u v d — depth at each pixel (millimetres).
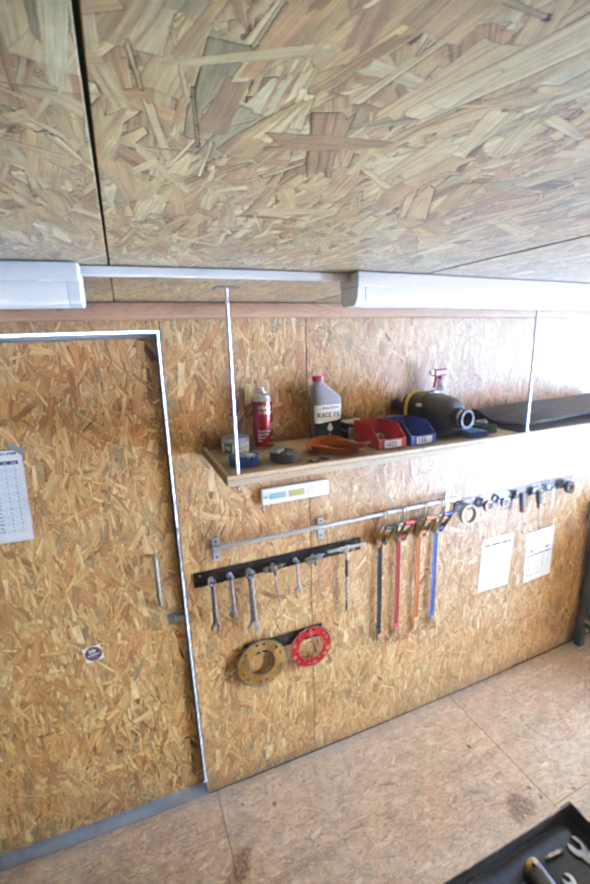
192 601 1520
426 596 1971
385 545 1769
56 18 167
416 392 1558
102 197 378
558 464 2149
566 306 1063
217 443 1437
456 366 1760
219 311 1307
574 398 1921
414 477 1796
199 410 1391
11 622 1330
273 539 1597
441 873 1419
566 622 2481
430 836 1537
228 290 1053
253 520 1549
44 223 446
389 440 1345
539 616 2361
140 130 263
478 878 760
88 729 1503
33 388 1225
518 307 1010
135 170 324
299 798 1697
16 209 397
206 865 1468
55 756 1475
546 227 525
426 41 190
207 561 1511
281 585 1653
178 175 337
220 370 1391
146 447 1383
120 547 1416
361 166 332
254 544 1571
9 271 606
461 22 178
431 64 207
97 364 1277
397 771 1794
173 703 1614
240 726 1718
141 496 1409
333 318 1507
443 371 1636
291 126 266
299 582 1639
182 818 1629
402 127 271
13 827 1468
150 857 1495
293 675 1769
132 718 1561
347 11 171
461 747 1890
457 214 466
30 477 1269
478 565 2065
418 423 1481
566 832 826
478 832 1541
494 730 1967
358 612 1832
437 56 201
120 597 1451
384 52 197
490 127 272
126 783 1607
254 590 1611
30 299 628
